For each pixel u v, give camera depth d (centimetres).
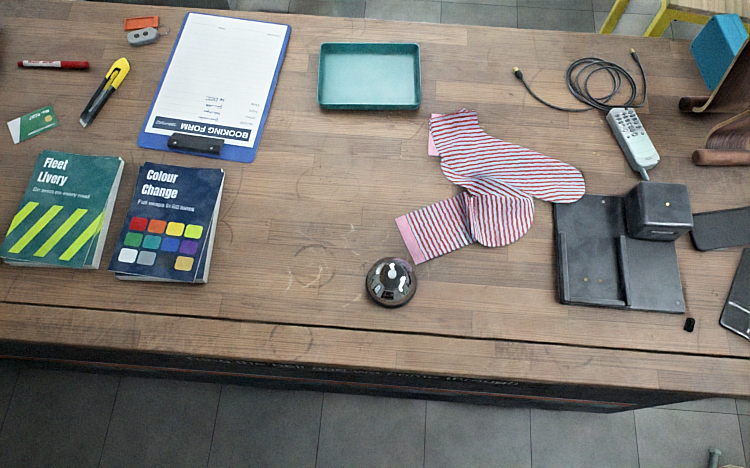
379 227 96.1
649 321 90.0
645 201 90.1
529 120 104.9
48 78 107.9
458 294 91.5
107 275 92.3
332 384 151.0
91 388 173.7
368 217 96.8
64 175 96.9
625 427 170.3
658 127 104.5
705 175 100.6
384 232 95.7
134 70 108.8
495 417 171.2
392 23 113.9
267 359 87.3
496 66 109.8
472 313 90.3
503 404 167.9
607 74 109.2
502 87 107.8
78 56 110.0
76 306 90.3
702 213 95.8
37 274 92.3
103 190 95.8
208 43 111.0
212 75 107.9
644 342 88.6
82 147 101.9
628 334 89.1
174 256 91.2
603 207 96.8
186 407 171.7
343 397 173.2
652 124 104.8
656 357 87.7
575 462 166.3
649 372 86.8
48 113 104.6
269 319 89.6
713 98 97.8
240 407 171.8
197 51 110.2
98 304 90.4
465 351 87.9
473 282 92.3
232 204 97.6
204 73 108.1
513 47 111.7
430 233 95.4
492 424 170.4
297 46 111.4
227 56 109.8
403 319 89.8
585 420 171.0
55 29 112.6
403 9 235.1
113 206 97.2
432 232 95.5
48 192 95.6
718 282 92.6
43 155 98.5
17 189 98.5
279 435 168.7
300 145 102.4
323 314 90.0
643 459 166.8
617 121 102.2
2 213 96.6
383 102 105.8
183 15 114.3
